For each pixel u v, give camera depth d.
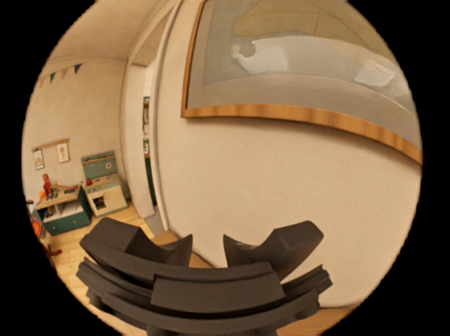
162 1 0.290
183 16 0.231
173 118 0.328
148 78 1.550
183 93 0.249
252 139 0.192
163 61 0.337
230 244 0.083
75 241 0.412
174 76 0.299
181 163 0.337
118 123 1.384
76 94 0.617
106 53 0.713
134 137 1.120
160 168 0.451
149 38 0.494
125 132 1.020
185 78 0.237
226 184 0.244
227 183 0.242
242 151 0.208
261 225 0.207
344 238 0.099
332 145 0.115
